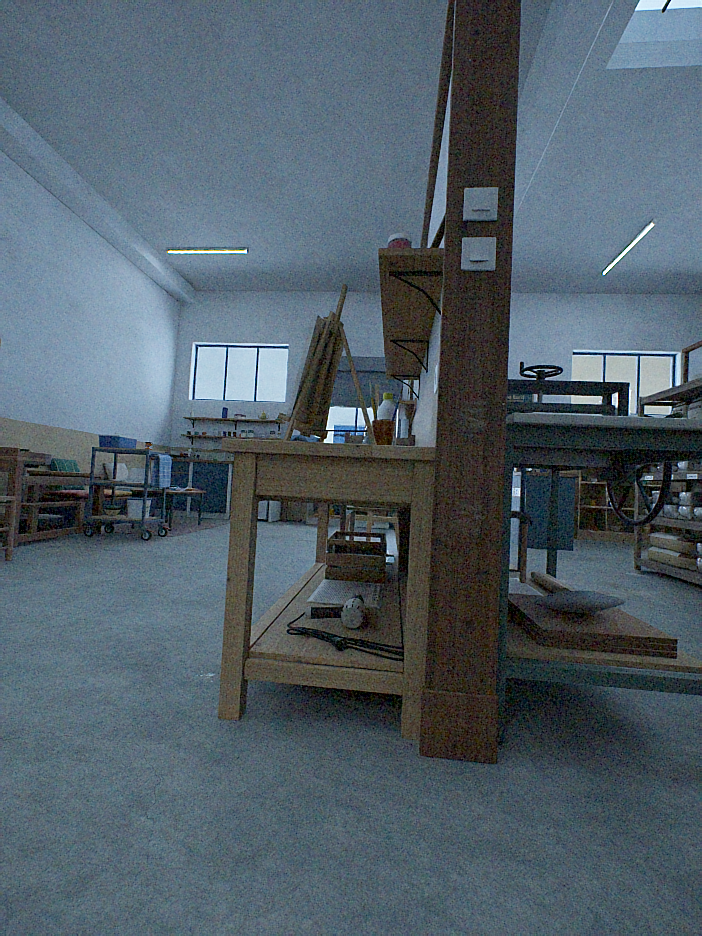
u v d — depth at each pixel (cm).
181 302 730.9
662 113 350.8
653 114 352.2
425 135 385.1
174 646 160.4
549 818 85.1
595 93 336.4
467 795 90.3
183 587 244.9
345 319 705.7
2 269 405.6
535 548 496.8
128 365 601.8
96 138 408.4
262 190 469.9
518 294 680.3
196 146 411.9
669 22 313.9
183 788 88.1
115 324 570.2
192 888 66.9
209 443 717.7
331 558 210.7
